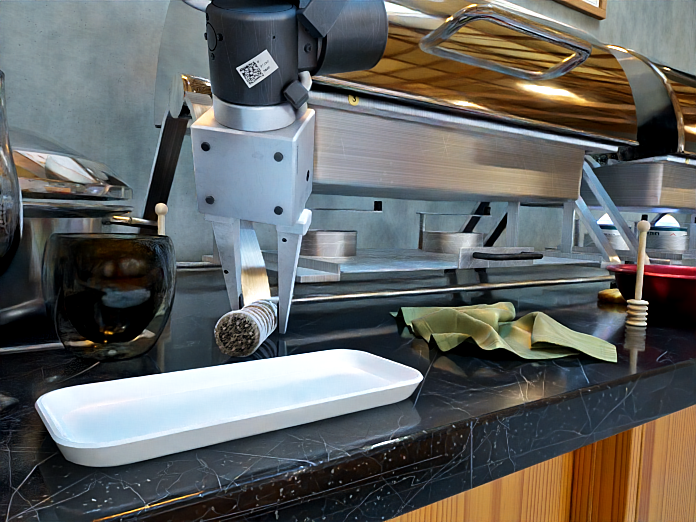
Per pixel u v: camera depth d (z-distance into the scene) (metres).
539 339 0.461
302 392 0.320
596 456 0.491
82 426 0.260
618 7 1.764
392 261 0.709
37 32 0.856
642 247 0.592
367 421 0.293
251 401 0.302
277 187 0.374
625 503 0.471
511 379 0.379
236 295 0.466
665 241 1.335
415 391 0.346
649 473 0.488
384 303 0.688
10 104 0.844
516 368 0.408
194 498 0.211
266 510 0.229
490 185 0.754
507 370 0.401
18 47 0.844
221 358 0.407
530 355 0.443
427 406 0.319
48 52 0.867
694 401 0.459
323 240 0.741
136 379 0.306
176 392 0.312
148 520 0.200
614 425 0.387
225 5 0.331
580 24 1.656
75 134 0.899
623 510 0.472
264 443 0.260
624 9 1.785
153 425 0.264
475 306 0.561
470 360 0.426
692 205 1.105
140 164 0.961
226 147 0.365
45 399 0.272
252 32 0.323
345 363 0.380
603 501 0.487
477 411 0.314
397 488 0.271
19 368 0.365
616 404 0.386
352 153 0.617
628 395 0.394
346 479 0.252
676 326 0.600
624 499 0.472
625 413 0.394
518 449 0.325
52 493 0.209
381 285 0.865
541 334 0.469
